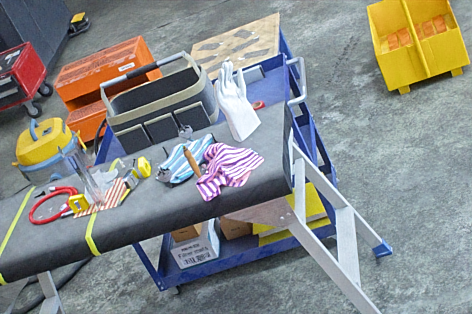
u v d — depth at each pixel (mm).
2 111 6364
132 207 2639
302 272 3276
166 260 3605
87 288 3828
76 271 3969
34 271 2703
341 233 2910
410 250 3117
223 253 3470
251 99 3241
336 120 4139
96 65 5061
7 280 2733
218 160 2553
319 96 4421
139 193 2696
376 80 4305
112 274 3837
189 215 2546
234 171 2526
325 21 5204
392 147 3734
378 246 3127
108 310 3614
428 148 3611
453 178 3366
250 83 3366
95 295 3753
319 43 4972
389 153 3705
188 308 3391
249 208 2536
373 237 3106
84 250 2646
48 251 2667
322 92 4444
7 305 2815
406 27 4528
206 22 6096
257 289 3306
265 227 3380
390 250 3139
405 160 3609
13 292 2782
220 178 2536
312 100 4417
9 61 5882
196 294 3445
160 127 3160
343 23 5065
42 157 4138
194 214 2543
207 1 6478
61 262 2675
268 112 2787
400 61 3966
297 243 3295
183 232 3421
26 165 4177
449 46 3908
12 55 5966
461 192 3272
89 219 2699
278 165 2479
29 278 4058
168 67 5675
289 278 3279
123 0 7478
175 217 2556
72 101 5261
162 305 3481
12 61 5861
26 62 5907
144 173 2747
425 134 3709
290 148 2709
